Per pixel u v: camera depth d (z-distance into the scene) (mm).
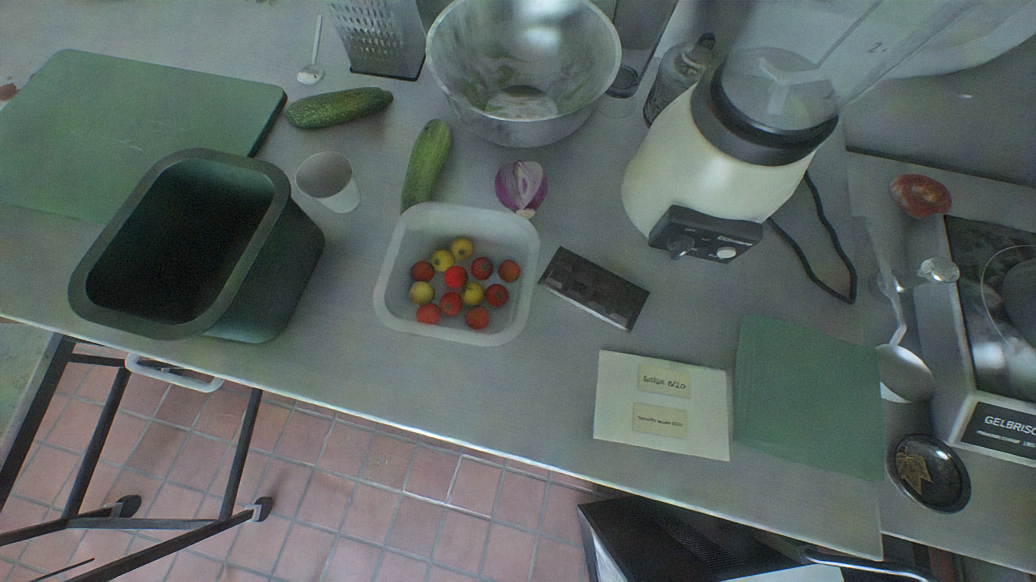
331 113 486
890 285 516
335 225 459
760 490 359
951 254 515
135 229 343
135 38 573
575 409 384
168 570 1065
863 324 544
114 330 409
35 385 559
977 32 467
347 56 564
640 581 612
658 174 371
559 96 527
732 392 392
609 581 772
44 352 569
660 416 379
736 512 352
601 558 826
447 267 415
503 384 392
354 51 517
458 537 1101
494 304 400
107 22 585
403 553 1085
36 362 562
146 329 299
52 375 580
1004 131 572
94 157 477
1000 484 470
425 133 453
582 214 468
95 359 992
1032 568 438
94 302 308
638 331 414
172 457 1170
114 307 322
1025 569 438
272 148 500
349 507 1126
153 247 362
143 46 567
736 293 432
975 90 529
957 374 469
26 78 541
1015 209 618
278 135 508
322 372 395
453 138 509
